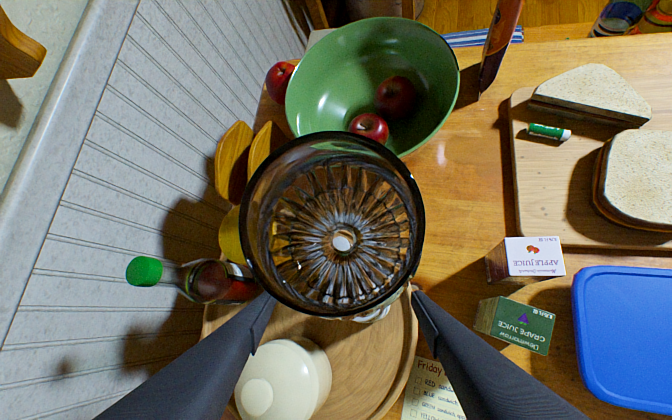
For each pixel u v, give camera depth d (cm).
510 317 29.3
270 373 32.6
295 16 115.6
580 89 39.8
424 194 46.1
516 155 42.7
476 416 7.1
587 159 40.3
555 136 41.0
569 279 38.4
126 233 57.3
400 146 47.3
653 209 34.0
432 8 131.1
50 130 43.1
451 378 8.7
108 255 54.4
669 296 32.2
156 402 6.8
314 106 51.4
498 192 43.5
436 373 39.1
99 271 53.1
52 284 46.5
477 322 36.7
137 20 56.0
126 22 53.2
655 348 31.4
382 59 50.7
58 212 46.5
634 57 44.0
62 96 44.2
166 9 61.7
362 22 46.8
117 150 54.4
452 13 143.2
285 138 53.2
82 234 50.0
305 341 38.9
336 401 38.5
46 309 46.0
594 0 127.2
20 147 42.1
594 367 32.2
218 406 7.6
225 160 47.6
